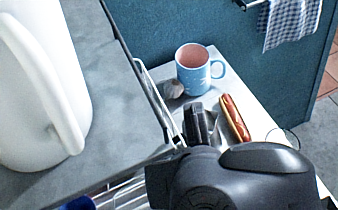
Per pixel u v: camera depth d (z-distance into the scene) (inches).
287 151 16.89
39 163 13.74
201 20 44.25
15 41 8.57
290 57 57.55
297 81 63.07
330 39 59.11
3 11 9.49
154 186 20.81
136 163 13.99
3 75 10.51
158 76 43.39
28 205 13.19
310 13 47.52
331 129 72.55
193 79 38.71
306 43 57.07
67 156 14.35
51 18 11.33
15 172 14.21
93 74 17.65
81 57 18.61
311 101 69.71
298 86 64.29
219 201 14.80
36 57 8.55
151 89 38.71
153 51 43.99
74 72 13.38
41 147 13.18
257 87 58.78
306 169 16.31
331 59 86.02
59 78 12.31
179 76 39.75
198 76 38.47
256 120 37.60
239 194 15.15
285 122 70.72
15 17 9.86
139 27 40.80
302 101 68.40
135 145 14.56
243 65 53.52
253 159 16.68
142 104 16.02
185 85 39.84
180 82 39.83
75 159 14.37
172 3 40.72
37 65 8.53
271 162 16.39
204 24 44.89
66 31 12.76
